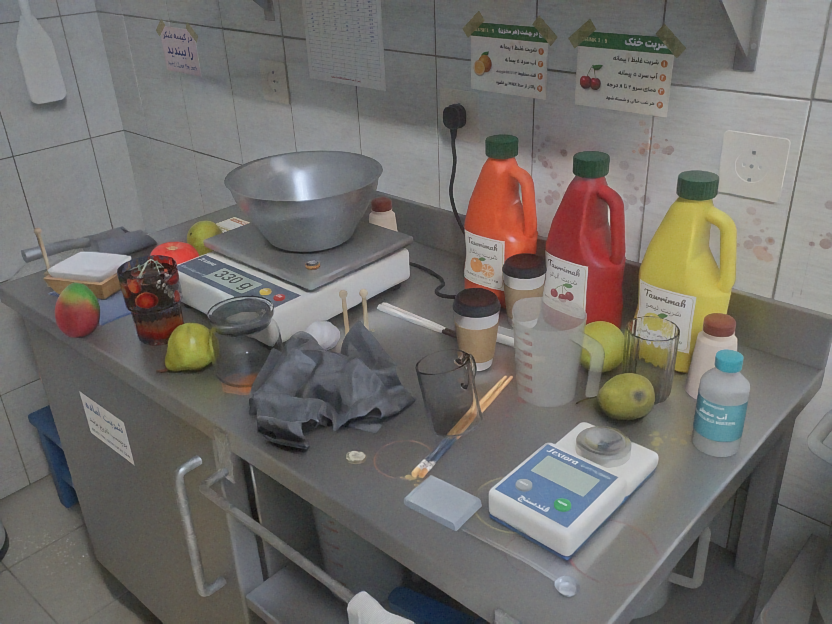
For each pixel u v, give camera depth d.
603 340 1.064
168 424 1.200
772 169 1.046
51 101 1.986
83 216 2.182
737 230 1.112
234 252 1.311
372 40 1.441
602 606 0.757
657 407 1.035
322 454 0.976
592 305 1.164
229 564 1.243
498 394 1.070
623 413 0.971
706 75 1.062
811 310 1.081
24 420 2.230
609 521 0.855
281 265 1.255
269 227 1.250
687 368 1.094
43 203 2.093
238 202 1.251
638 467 0.892
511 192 1.237
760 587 1.316
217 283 1.257
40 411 2.090
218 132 1.889
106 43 2.081
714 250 1.146
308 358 1.049
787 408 1.023
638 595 0.777
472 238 1.270
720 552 1.293
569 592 0.771
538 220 1.339
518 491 0.843
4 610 1.900
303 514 1.306
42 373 1.521
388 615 0.832
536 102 1.255
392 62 1.431
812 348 1.093
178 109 1.968
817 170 1.013
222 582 1.274
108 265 1.422
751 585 1.233
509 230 1.233
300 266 1.249
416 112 1.436
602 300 1.159
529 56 1.231
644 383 0.973
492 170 1.212
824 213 1.027
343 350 1.155
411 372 1.133
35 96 1.953
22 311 1.405
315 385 1.018
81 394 1.415
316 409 1.015
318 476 0.940
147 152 2.153
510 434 0.996
